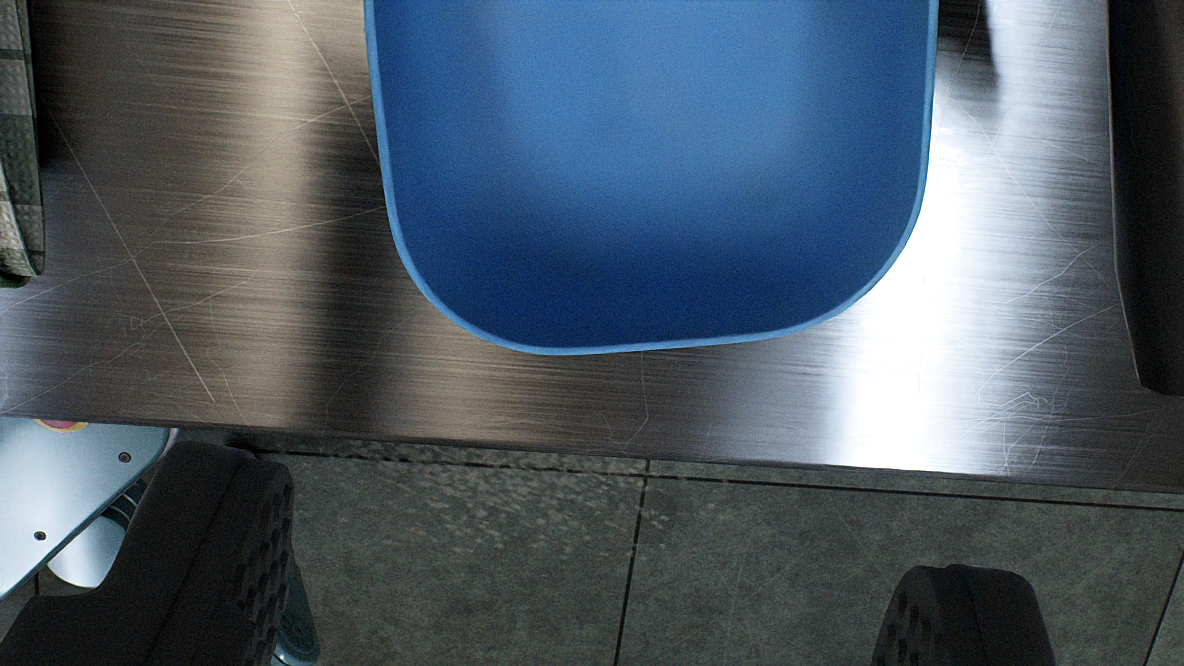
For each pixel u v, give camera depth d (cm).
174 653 10.9
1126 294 24.4
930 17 24.9
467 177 29.2
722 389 33.0
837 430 33.7
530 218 29.7
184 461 12.8
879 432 33.9
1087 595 145.9
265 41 28.6
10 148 28.2
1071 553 143.4
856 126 28.7
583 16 28.4
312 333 31.5
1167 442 34.7
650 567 139.8
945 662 12.3
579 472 134.4
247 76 28.9
